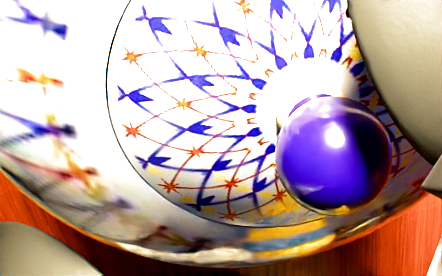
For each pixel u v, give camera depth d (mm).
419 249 343
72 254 153
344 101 96
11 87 116
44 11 107
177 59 105
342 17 103
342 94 108
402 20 76
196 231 132
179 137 112
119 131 115
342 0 102
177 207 126
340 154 91
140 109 111
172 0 102
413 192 140
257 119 109
